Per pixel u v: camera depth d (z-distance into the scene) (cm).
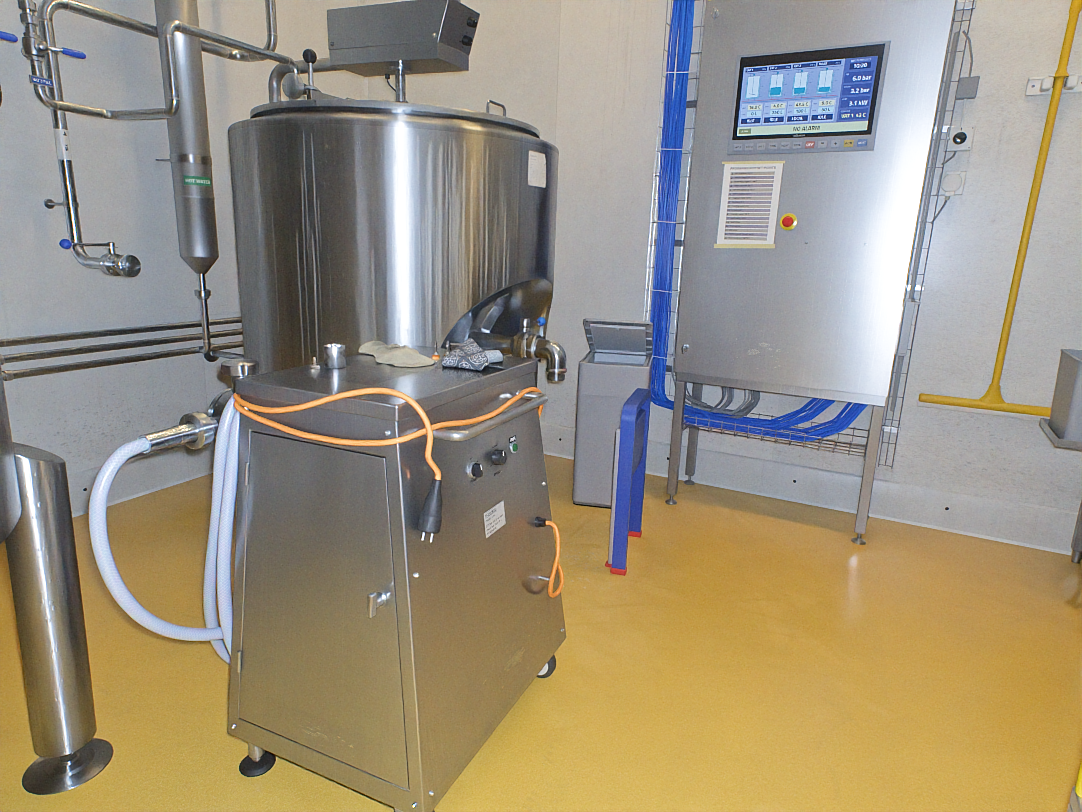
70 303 268.4
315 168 212.1
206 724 165.4
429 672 128.7
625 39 318.7
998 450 282.3
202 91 276.8
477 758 157.0
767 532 285.1
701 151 273.3
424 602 127.2
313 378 137.1
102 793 145.4
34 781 147.4
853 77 244.8
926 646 208.4
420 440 126.0
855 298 258.2
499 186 226.1
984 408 277.3
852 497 309.5
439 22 237.5
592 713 172.9
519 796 146.9
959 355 282.0
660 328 327.5
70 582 141.6
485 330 273.6
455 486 136.6
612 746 162.1
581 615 217.1
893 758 162.6
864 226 252.4
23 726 164.0
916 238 281.1
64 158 246.6
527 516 165.2
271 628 138.6
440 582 131.9
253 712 143.7
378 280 218.1
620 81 323.3
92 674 182.6
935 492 294.1
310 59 218.7
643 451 267.4
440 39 239.7
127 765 152.8
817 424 288.1
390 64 254.4
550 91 339.8
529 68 342.5
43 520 135.3
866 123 245.6
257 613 139.9
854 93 245.5
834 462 311.8
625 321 288.2
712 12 262.0
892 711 178.7
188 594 222.4
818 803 148.6
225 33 311.0
